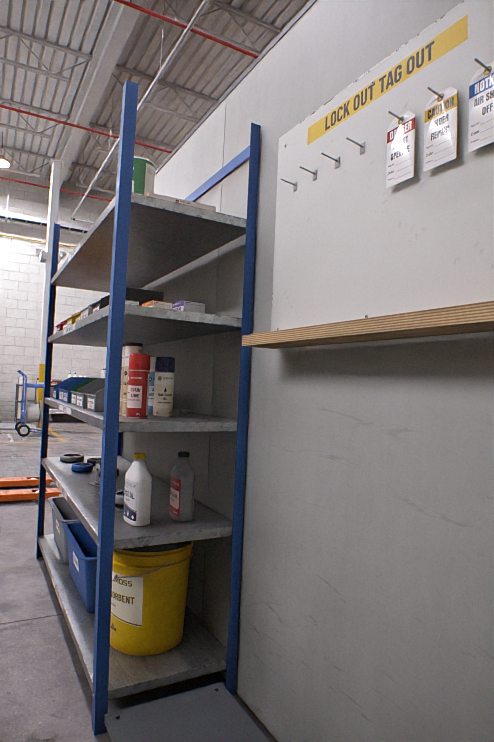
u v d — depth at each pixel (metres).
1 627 1.834
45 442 2.619
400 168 0.971
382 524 1.016
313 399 1.249
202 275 1.922
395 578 0.976
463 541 0.844
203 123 2.002
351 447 1.114
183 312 1.428
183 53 6.423
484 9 0.826
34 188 10.550
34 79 7.085
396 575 0.974
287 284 1.342
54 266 2.641
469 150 0.829
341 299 1.137
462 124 0.861
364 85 1.099
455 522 0.861
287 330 1.144
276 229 1.408
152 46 6.299
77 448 6.719
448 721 0.843
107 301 1.687
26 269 10.482
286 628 1.298
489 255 0.805
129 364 1.472
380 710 0.986
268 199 1.501
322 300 1.201
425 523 0.919
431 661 0.885
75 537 2.137
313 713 1.176
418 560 0.928
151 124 8.309
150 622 1.497
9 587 2.195
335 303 1.156
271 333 1.206
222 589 1.635
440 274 0.892
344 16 1.210
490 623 0.788
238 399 1.516
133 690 1.349
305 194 1.288
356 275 1.096
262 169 1.544
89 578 1.742
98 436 8.242
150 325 1.586
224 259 1.754
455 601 0.850
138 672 1.408
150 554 1.488
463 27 0.864
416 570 0.930
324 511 1.186
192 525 1.498
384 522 1.011
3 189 10.238
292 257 1.327
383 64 1.047
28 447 6.571
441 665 0.865
